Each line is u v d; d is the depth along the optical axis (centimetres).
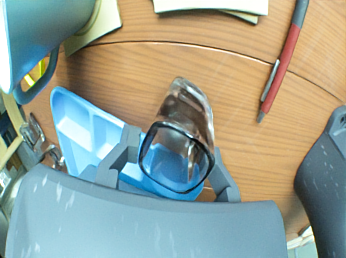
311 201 12.4
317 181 11.7
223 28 10.3
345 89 8.1
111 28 11.4
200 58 12.1
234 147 16.4
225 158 17.6
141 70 13.8
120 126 15.1
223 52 11.4
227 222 7.7
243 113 13.9
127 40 12.4
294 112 12.2
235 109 13.9
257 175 18.1
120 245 5.4
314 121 11.8
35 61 6.1
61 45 13.3
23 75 5.4
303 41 8.4
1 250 88.2
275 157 15.8
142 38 12.1
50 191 5.1
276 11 8.2
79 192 5.9
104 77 14.9
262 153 16.0
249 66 11.4
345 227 5.6
